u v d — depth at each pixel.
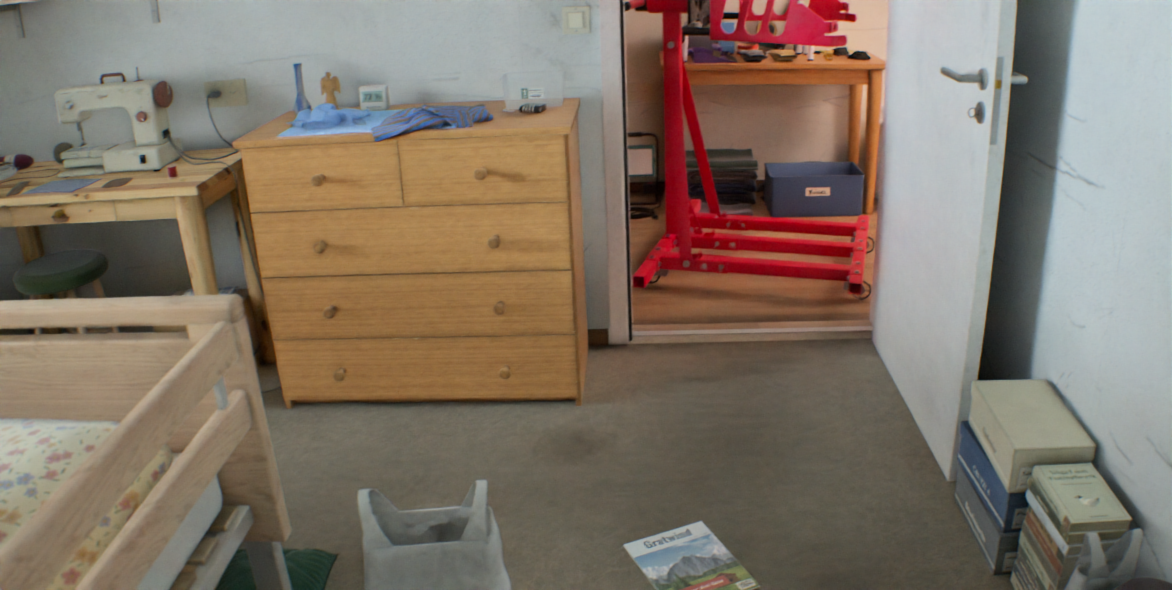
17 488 1.232
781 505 2.307
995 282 2.520
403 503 2.348
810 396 2.839
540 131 2.468
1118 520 1.672
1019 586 1.932
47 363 1.555
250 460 1.628
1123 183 1.772
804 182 4.483
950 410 2.337
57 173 2.736
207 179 2.544
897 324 2.844
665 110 3.731
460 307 2.674
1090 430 1.943
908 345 2.724
